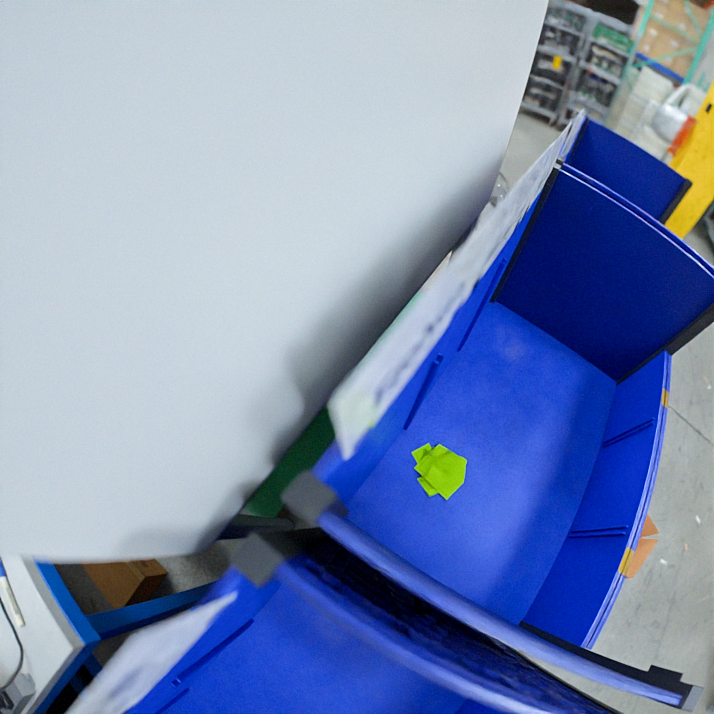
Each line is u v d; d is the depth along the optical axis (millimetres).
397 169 340
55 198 87
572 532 917
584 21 2069
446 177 488
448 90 316
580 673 238
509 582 873
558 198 906
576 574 739
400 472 1066
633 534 634
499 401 1205
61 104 65
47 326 112
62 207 93
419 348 419
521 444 1119
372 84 214
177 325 200
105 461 187
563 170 882
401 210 415
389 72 218
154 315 177
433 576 893
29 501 127
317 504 353
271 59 133
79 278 119
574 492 1022
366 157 277
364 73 198
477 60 320
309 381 469
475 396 1213
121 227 127
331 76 176
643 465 761
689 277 728
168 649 213
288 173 210
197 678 654
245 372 309
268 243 238
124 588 819
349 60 177
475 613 298
